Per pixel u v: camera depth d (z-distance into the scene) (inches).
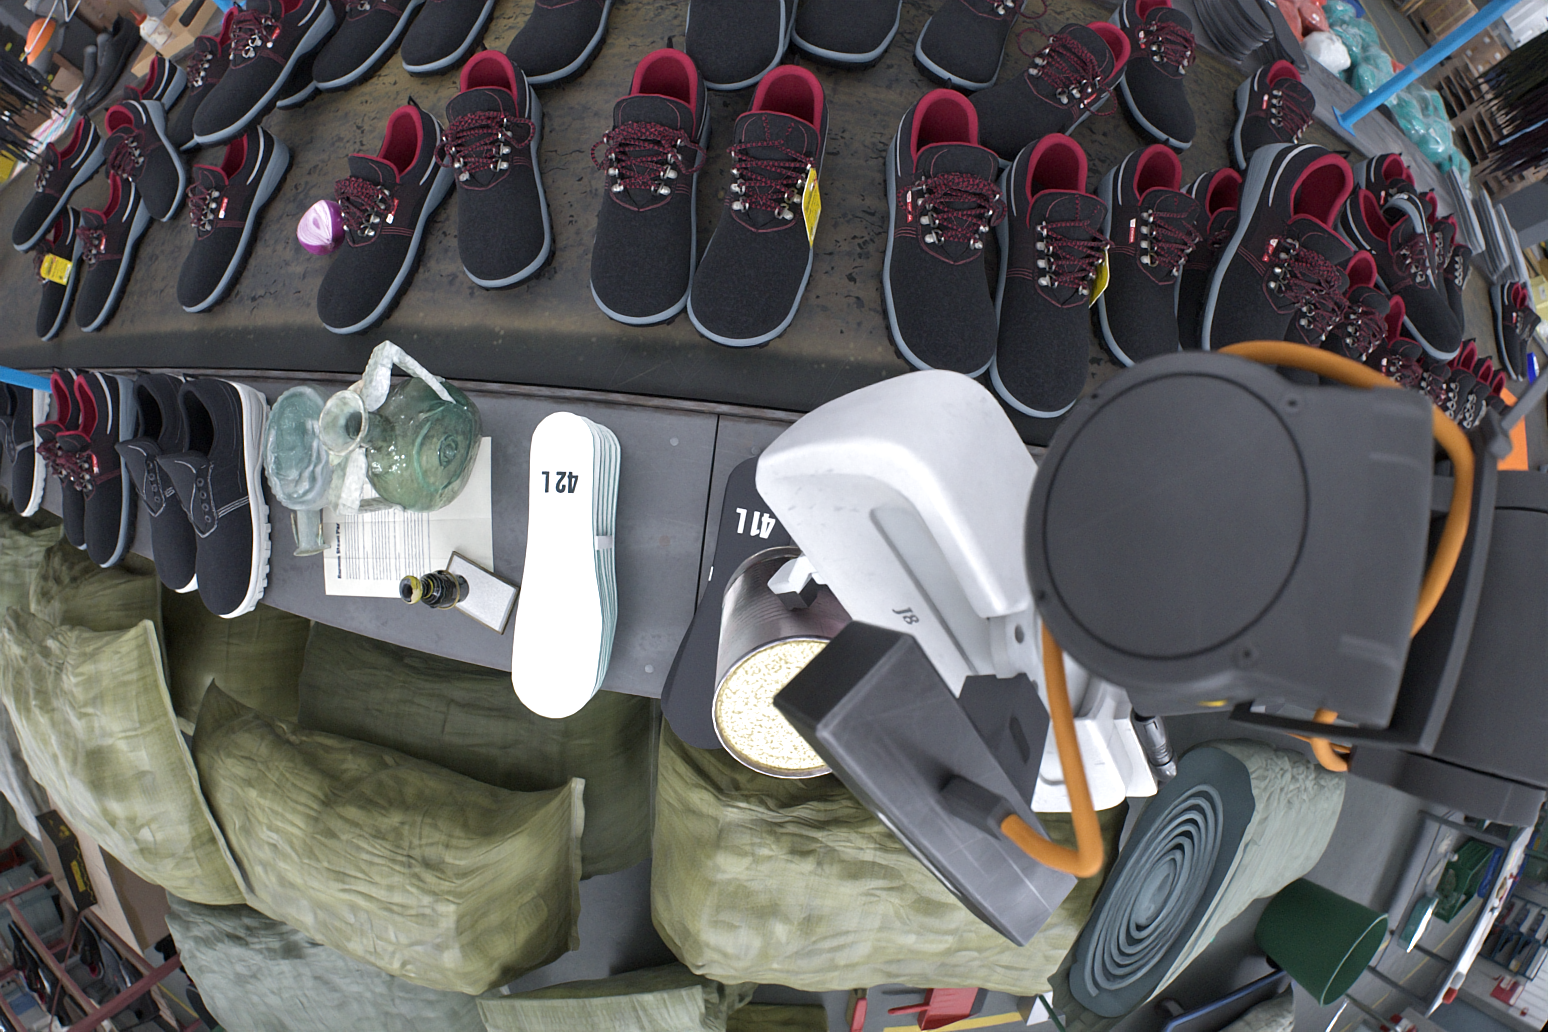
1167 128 21.42
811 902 26.56
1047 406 19.91
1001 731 5.30
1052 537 3.69
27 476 18.71
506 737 38.47
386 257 20.06
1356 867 48.66
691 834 28.52
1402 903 47.48
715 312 19.65
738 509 19.42
